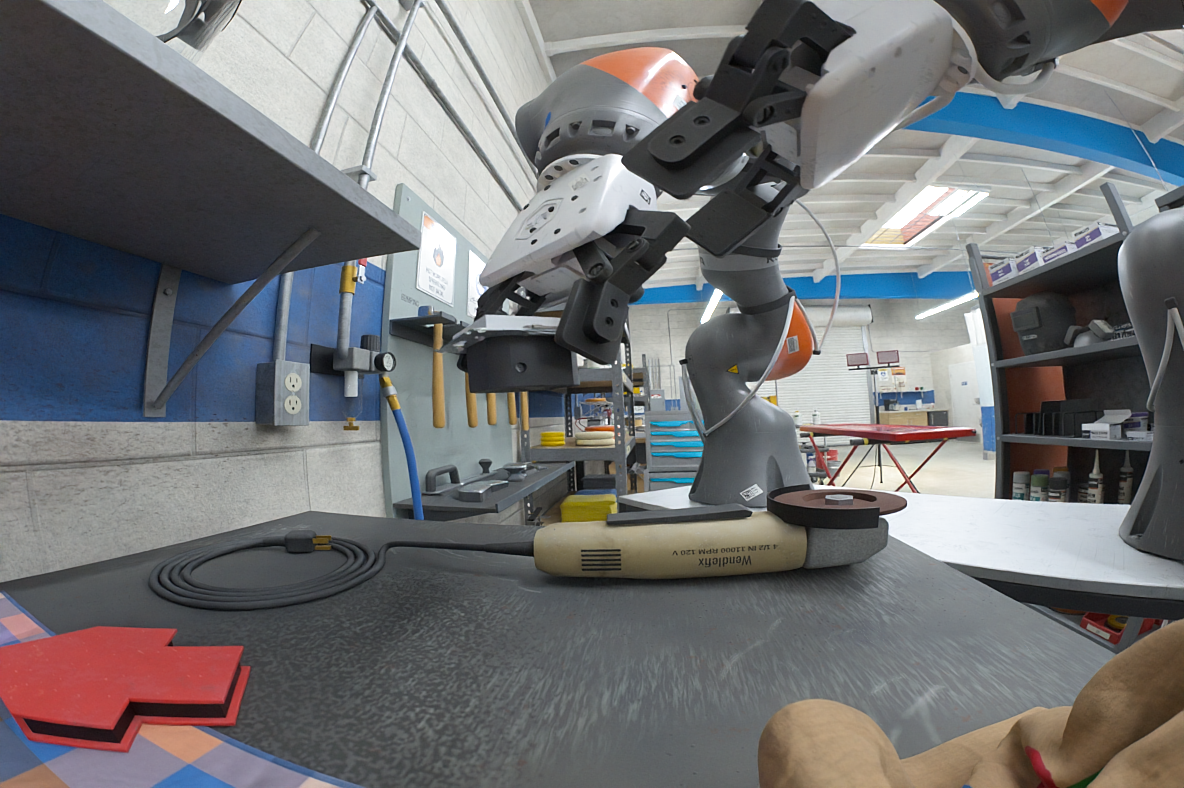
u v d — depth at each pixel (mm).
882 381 8974
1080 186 3322
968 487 3501
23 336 240
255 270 462
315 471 659
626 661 208
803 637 215
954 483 3778
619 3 1994
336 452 717
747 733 134
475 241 1398
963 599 220
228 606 236
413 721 147
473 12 1242
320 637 220
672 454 2080
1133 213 3640
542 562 333
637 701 168
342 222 366
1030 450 1379
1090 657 111
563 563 328
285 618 239
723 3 1952
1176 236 191
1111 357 988
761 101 112
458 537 481
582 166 244
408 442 781
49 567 235
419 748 128
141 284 369
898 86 120
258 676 164
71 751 59
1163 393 246
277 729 124
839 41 102
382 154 836
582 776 115
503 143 1686
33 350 251
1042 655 131
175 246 356
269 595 263
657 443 2098
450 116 1160
